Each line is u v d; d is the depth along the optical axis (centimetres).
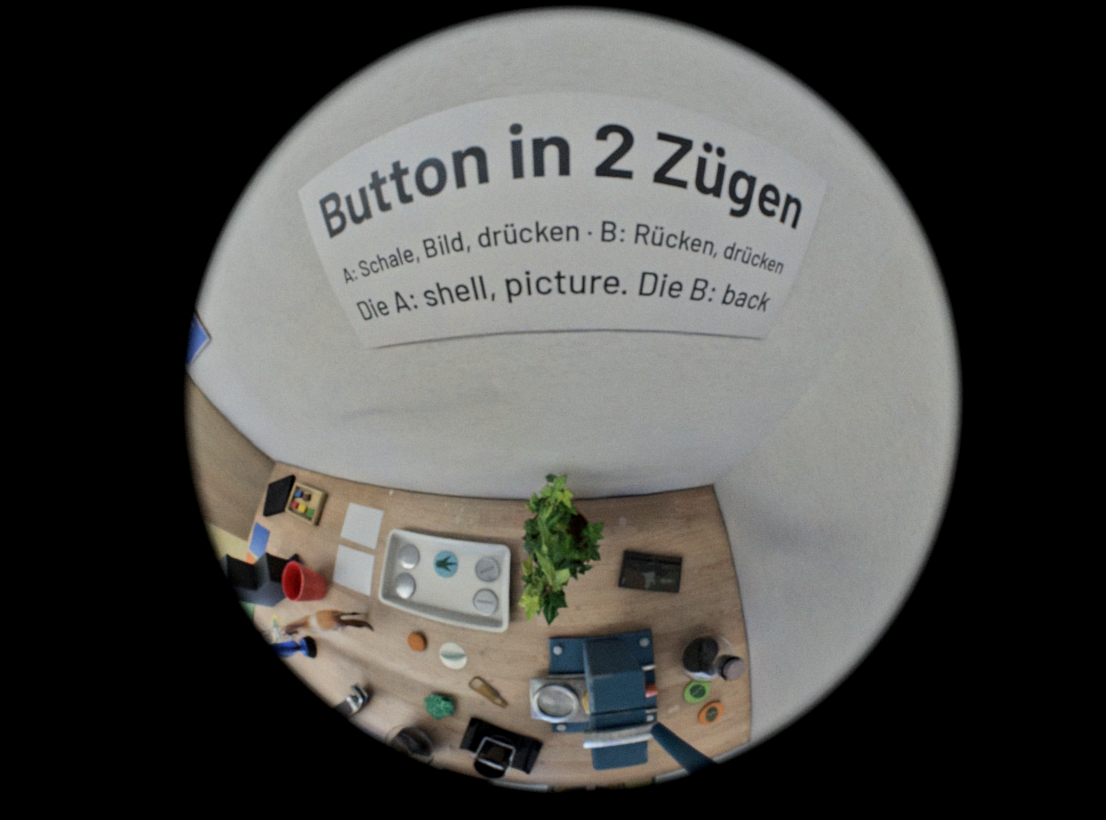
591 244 12.8
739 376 23.1
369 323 15.3
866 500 13.3
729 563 38.4
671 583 36.4
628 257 13.5
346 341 17.0
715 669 17.6
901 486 8.6
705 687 19.9
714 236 11.8
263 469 42.9
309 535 35.2
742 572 35.1
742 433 33.3
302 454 39.6
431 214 10.3
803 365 21.6
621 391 24.4
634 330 18.8
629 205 10.9
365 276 12.3
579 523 38.9
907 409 9.0
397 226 10.3
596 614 34.3
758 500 35.5
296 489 42.1
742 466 41.7
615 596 36.6
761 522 33.4
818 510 21.1
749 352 20.4
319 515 39.7
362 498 46.6
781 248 11.4
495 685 22.8
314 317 14.1
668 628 31.0
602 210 11.2
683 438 32.8
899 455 9.6
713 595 34.2
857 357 16.1
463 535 44.3
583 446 32.9
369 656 20.1
